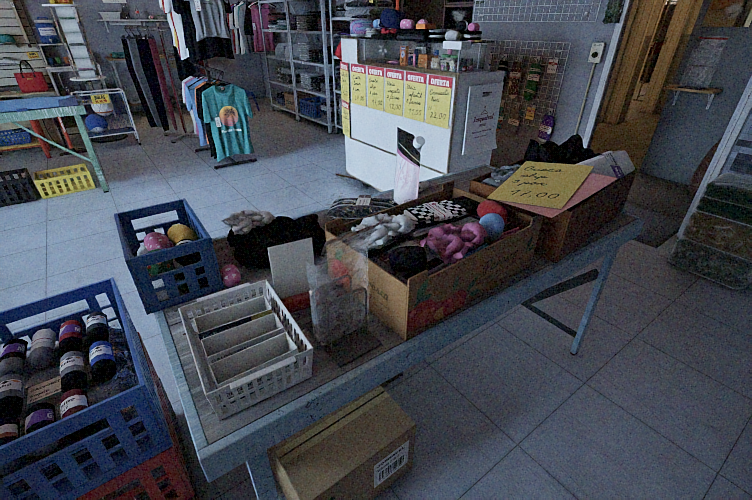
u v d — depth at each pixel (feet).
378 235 3.129
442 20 11.697
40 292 6.882
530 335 5.911
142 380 2.584
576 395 4.966
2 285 7.067
